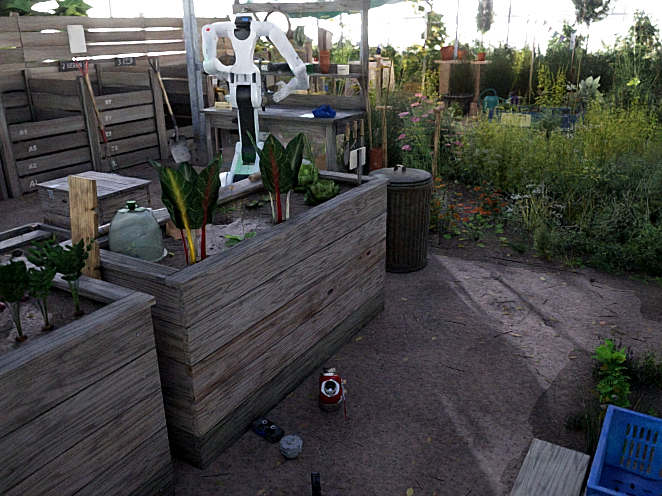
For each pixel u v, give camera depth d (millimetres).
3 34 6015
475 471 2019
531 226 4104
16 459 1403
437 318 3068
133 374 1681
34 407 1422
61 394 1482
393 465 2052
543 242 3738
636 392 2401
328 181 2758
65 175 5808
